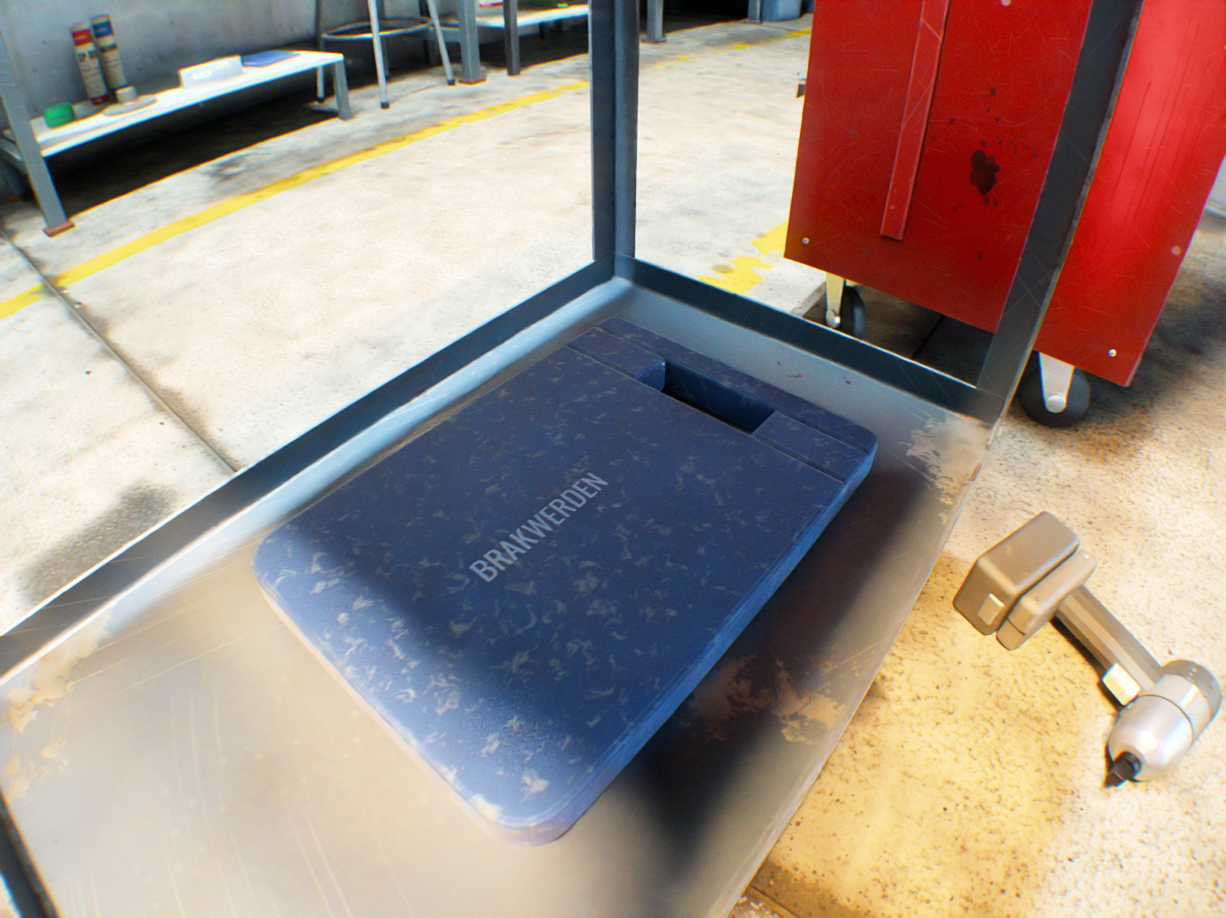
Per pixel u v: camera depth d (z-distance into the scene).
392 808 0.354
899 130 0.732
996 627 0.599
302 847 0.334
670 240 1.253
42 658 0.412
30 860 0.309
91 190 1.660
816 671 0.419
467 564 0.441
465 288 1.121
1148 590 0.640
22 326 1.092
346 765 0.372
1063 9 0.556
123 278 1.213
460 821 0.350
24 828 0.322
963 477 0.548
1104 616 0.560
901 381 0.635
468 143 1.725
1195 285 1.195
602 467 0.509
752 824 0.348
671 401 0.567
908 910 0.435
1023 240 0.704
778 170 1.557
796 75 2.393
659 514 0.473
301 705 0.400
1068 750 0.518
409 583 0.429
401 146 1.730
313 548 0.450
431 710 0.363
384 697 0.368
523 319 0.712
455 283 1.135
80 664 0.412
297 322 1.054
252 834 0.337
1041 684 0.569
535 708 0.365
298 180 1.568
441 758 0.342
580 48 2.750
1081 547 0.690
